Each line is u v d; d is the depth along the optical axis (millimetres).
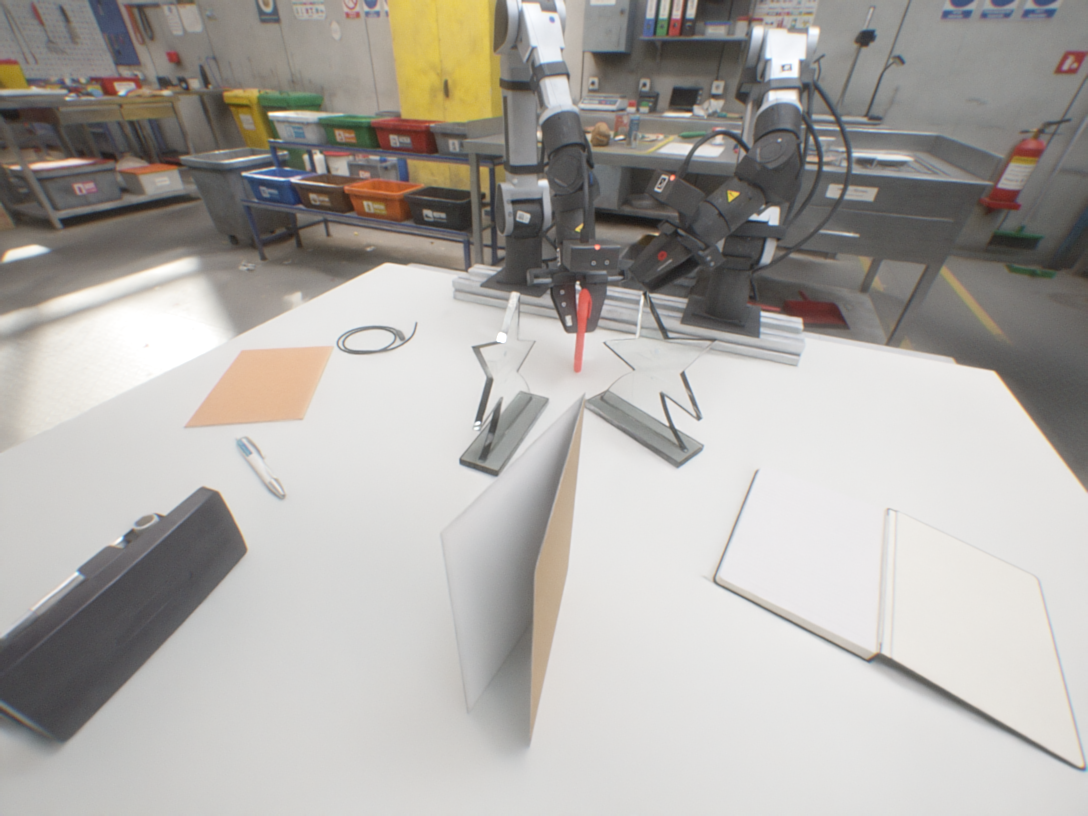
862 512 499
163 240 3677
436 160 2776
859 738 339
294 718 342
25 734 331
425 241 3796
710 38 3483
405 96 4425
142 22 5644
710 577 445
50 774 313
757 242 726
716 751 331
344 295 972
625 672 373
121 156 6082
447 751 328
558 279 670
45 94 3543
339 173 4835
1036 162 3225
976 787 317
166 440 590
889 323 2706
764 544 466
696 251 607
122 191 4454
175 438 593
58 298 2751
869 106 3440
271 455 571
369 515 498
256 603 415
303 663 374
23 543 461
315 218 4293
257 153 3626
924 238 1752
